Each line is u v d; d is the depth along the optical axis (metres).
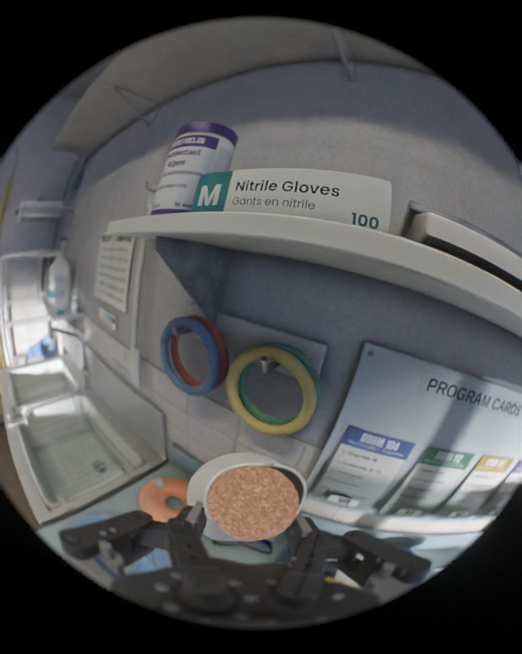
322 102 0.313
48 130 0.612
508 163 0.127
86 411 0.836
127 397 0.718
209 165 0.295
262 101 0.374
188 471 0.616
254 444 0.495
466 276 0.109
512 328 0.158
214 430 0.548
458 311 0.279
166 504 0.466
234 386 0.405
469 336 0.270
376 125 0.278
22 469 0.273
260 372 0.468
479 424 0.243
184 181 0.290
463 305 0.206
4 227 0.703
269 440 0.475
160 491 0.479
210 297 0.438
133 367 0.619
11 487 0.414
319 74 0.286
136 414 0.706
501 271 0.093
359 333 0.372
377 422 0.353
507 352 0.220
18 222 0.748
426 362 0.305
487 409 0.234
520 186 0.128
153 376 0.633
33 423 0.538
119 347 0.717
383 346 0.354
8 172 0.494
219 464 0.188
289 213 0.214
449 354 0.294
